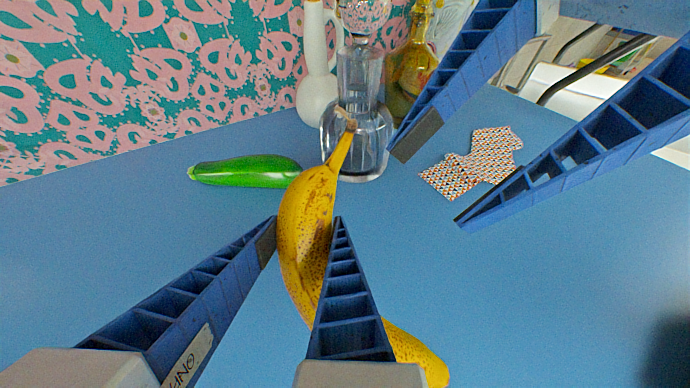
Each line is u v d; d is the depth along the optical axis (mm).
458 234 302
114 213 311
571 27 2226
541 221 320
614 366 208
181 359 62
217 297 79
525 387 197
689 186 377
